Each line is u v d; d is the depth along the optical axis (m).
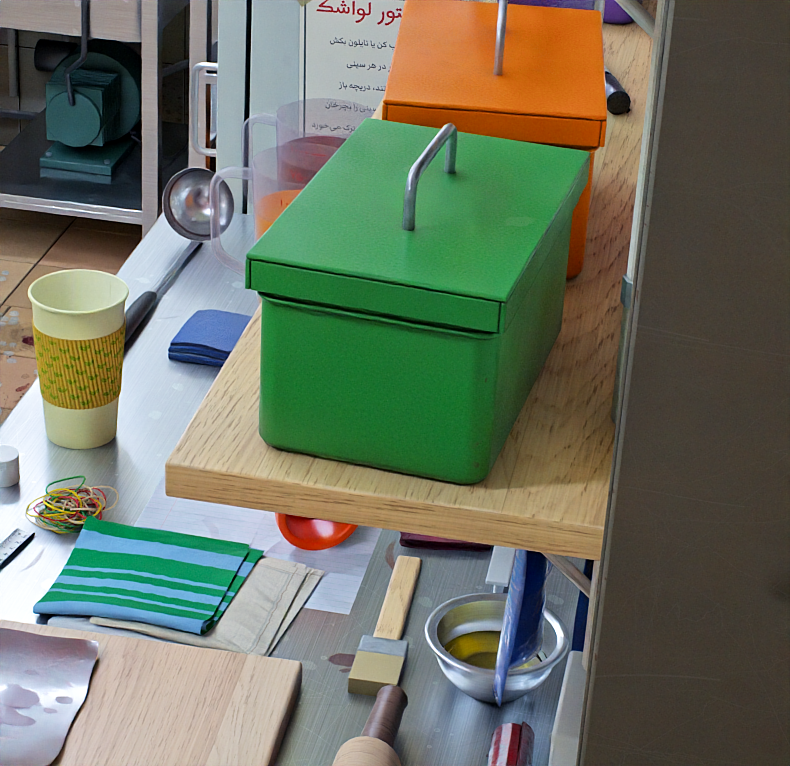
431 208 1.042
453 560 1.762
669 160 0.747
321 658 1.626
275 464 1.023
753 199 0.747
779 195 0.745
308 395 1.012
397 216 1.031
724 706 0.848
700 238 0.758
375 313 0.981
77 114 4.303
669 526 0.815
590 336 1.166
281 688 1.553
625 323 1.051
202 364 2.055
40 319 1.838
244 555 1.729
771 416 0.785
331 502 1.010
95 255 4.352
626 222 1.313
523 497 1.007
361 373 0.998
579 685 1.171
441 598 1.710
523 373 1.060
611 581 0.832
